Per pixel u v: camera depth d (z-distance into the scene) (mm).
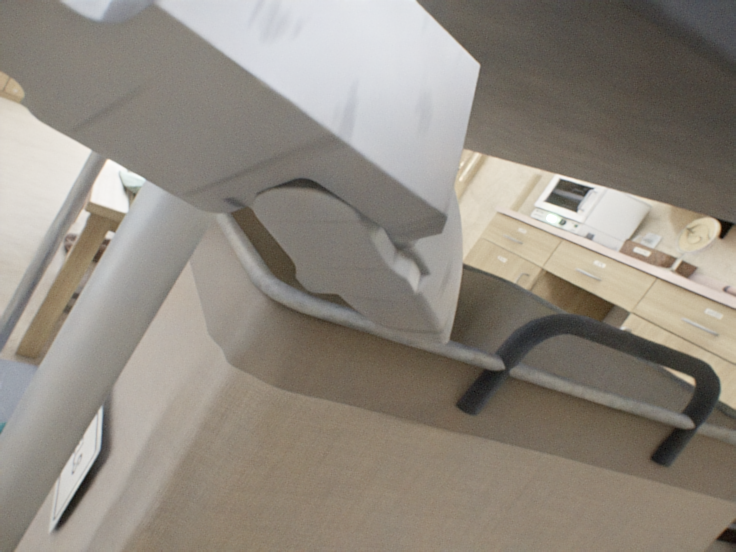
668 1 218
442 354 295
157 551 308
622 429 354
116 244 215
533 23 278
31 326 1403
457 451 329
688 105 301
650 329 2237
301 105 55
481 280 712
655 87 295
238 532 307
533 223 2992
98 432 391
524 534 366
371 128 61
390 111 64
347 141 58
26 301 1015
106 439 396
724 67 238
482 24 312
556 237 2840
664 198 652
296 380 284
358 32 63
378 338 287
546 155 710
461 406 312
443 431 321
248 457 292
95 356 221
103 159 964
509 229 3143
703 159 401
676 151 411
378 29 65
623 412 348
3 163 3095
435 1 307
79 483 373
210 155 63
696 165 428
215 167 65
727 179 430
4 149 3407
